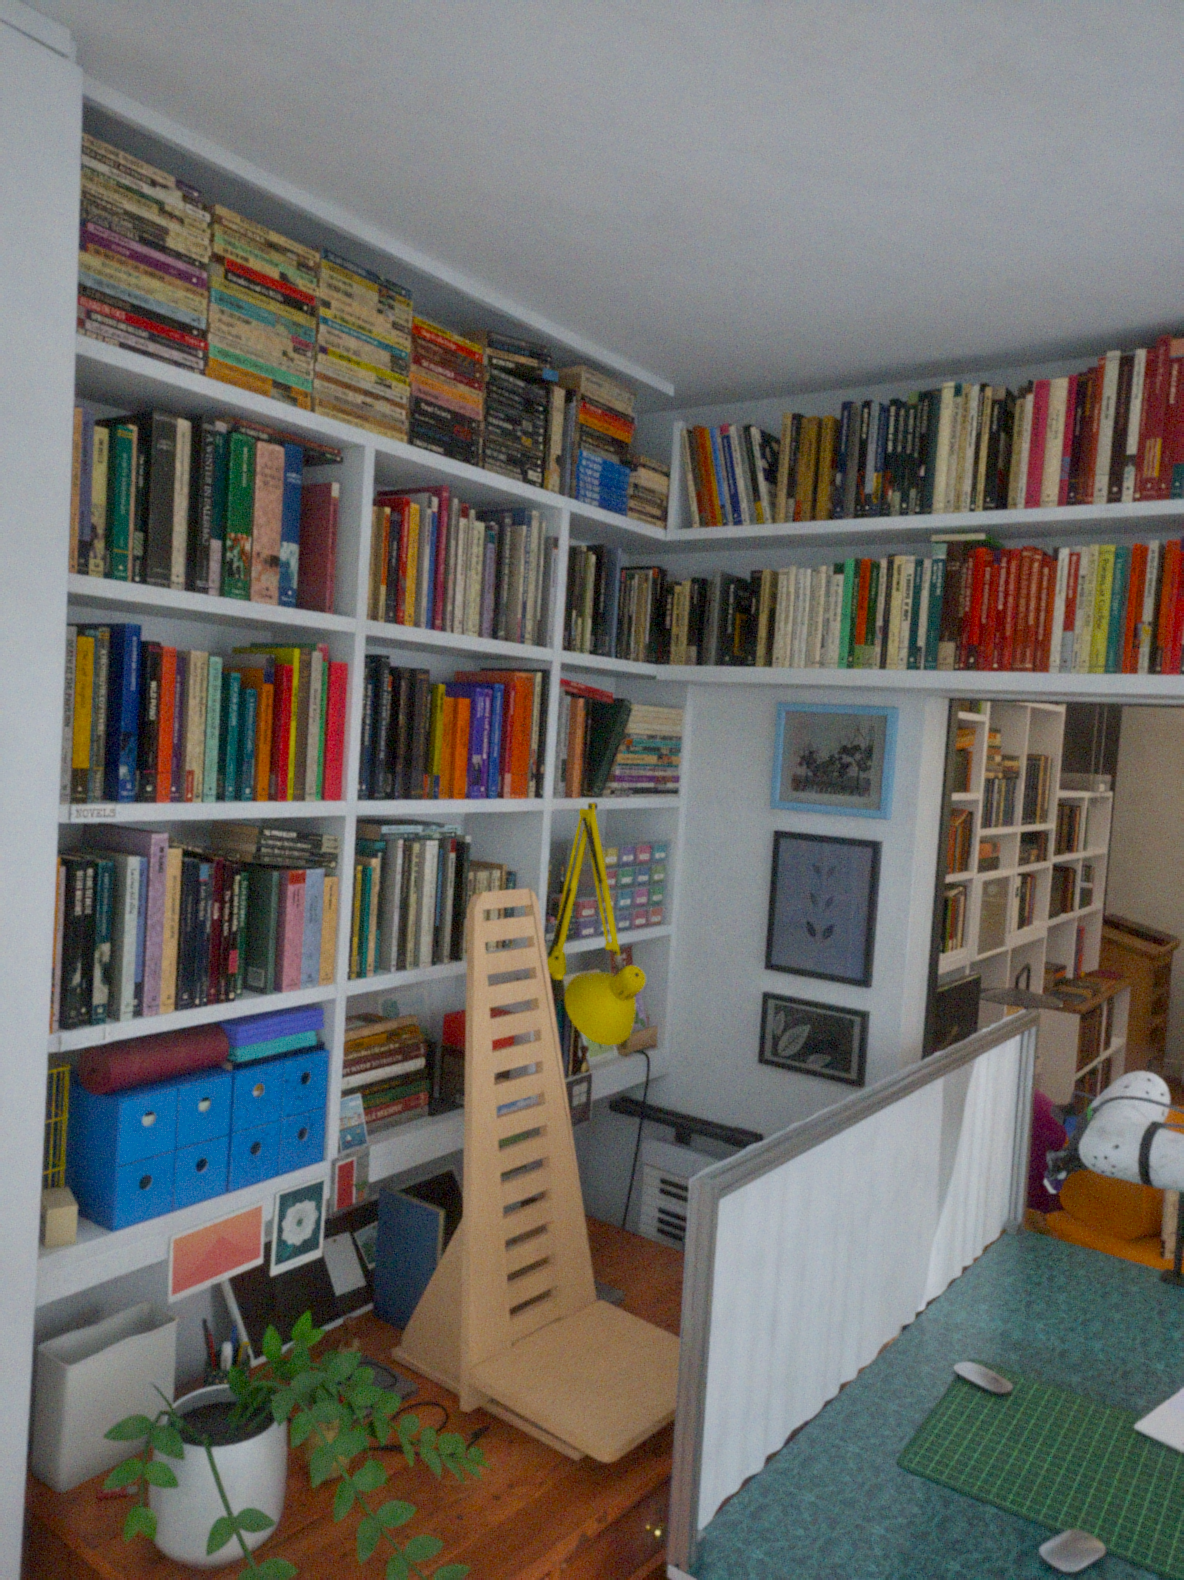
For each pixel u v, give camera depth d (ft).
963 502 7.946
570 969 9.933
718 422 9.644
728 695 9.600
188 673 5.917
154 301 5.607
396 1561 5.176
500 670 8.450
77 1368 5.869
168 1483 5.176
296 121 5.518
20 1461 5.223
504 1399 6.441
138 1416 5.277
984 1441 6.931
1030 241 6.297
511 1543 5.680
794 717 9.218
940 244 6.392
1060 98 4.948
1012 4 4.362
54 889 5.120
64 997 5.555
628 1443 6.129
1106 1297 8.921
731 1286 6.119
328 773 6.716
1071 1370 7.823
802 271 6.853
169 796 5.872
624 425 8.735
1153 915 25.177
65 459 5.009
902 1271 8.124
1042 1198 13.793
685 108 5.183
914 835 8.718
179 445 5.854
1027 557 7.715
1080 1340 8.233
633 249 6.689
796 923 9.217
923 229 6.223
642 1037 9.682
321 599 6.602
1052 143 5.303
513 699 7.944
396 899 7.236
